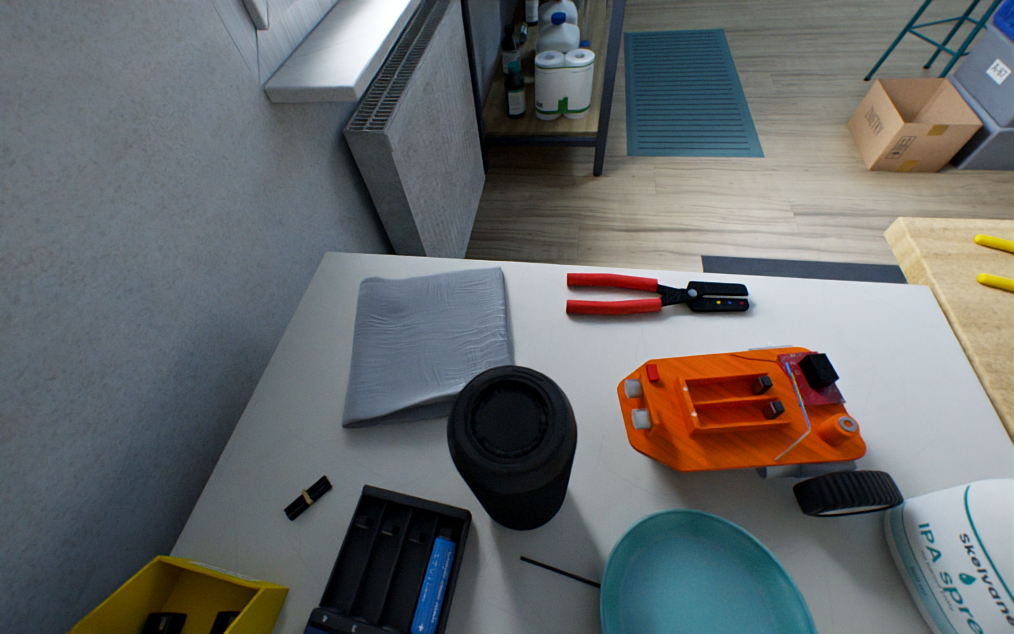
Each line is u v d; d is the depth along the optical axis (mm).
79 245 406
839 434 309
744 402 341
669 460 329
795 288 466
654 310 459
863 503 289
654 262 1493
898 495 291
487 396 245
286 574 356
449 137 1160
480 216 1725
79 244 406
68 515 415
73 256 402
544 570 338
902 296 446
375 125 800
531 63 2034
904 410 380
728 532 325
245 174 603
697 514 329
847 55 2128
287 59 670
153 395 492
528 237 1628
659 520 333
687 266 1467
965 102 1512
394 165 836
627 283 478
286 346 493
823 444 324
